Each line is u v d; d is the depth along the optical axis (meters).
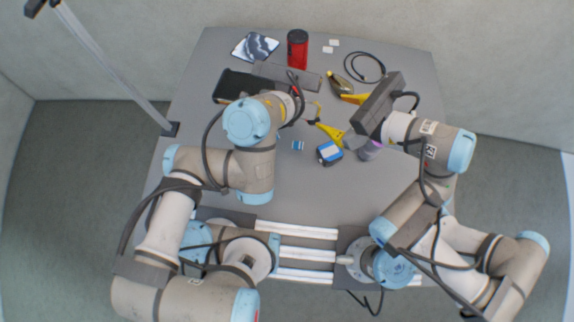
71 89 1.601
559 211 1.382
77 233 1.343
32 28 0.832
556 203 1.413
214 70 0.858
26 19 0.743
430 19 0.828
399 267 0.400
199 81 0.841
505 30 0.741
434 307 1.210
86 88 1.588
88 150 1.594
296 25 0.988
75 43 1.056
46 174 1.503
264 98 0.322
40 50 1.050
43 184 1.467
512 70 0.944
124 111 1.722
